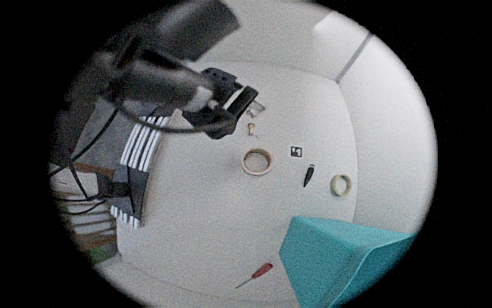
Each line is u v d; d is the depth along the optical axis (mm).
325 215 334
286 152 394
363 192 319
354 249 87
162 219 336
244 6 191
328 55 365
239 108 153
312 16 180
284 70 519
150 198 354
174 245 310
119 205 299
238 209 348
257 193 361
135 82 56
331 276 86
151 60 54
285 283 262
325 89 485
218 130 167
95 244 330
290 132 413
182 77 85
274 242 317
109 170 789
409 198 132
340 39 243
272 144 401
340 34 216
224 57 524
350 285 103
